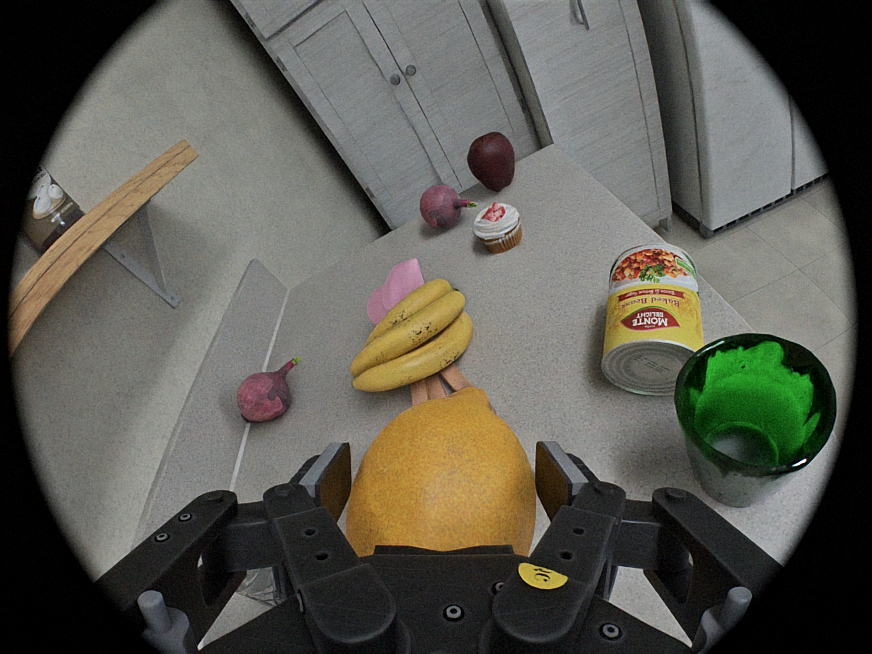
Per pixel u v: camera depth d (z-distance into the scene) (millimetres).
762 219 1351
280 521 78
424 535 114
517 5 958
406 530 116
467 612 60
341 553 68
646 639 50
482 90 1256
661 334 245
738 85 973
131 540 345
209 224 680
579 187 526
